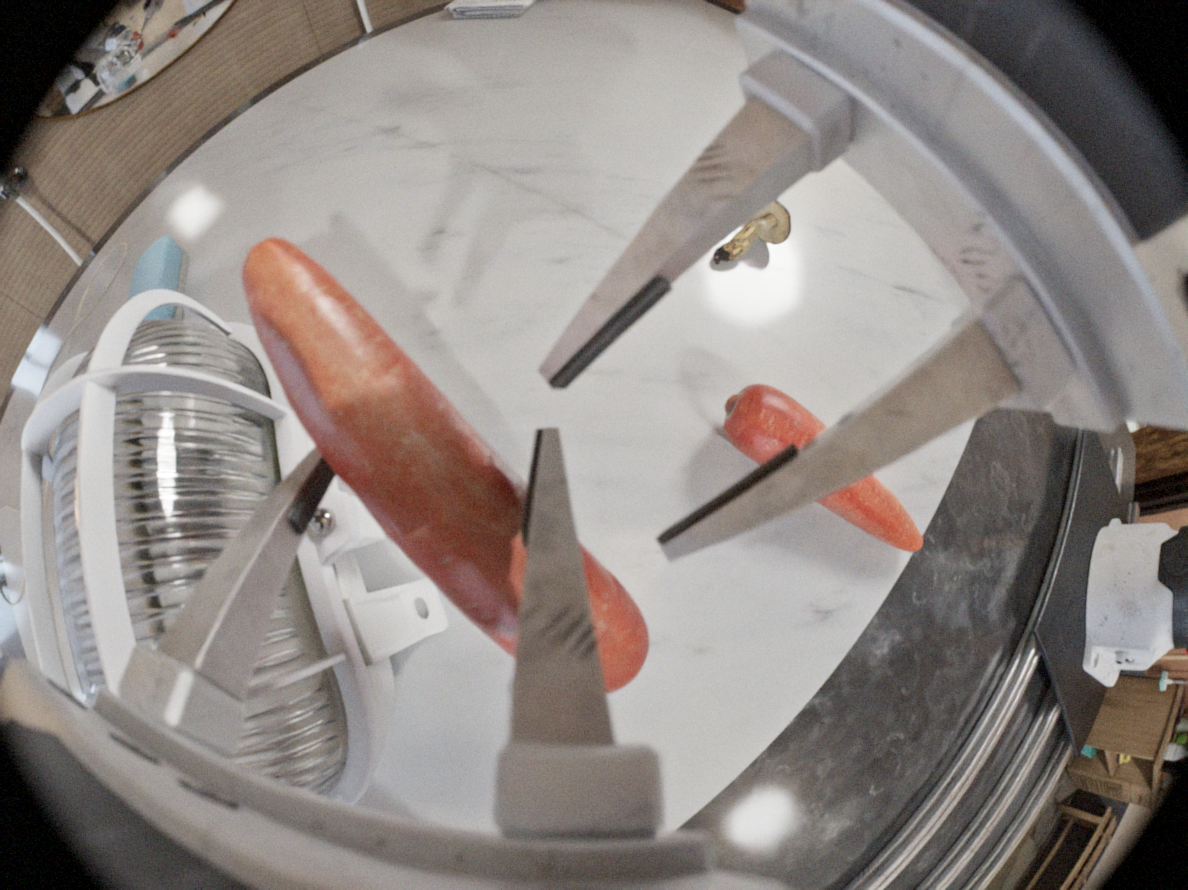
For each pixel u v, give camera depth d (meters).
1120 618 0.160
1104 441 0.286
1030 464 0.254
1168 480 0.445
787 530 0.219
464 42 0.307
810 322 0.250
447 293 0.231
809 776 0.188
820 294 0.257
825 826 0.180
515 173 0.257
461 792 0.172
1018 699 0.186
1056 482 0.255
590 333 0.079
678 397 0.229
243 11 0.282
